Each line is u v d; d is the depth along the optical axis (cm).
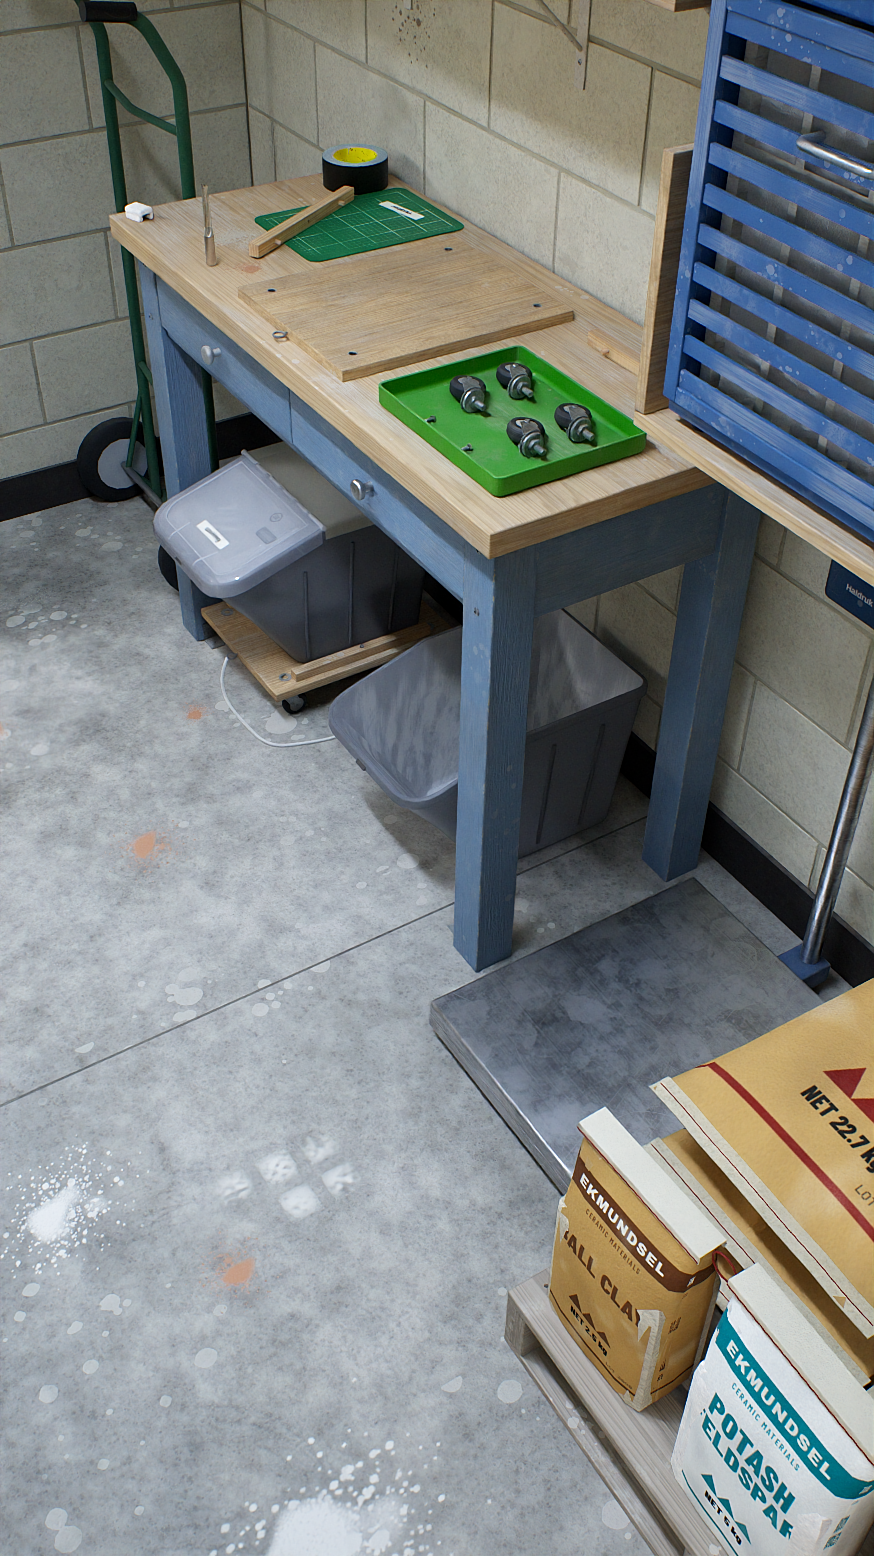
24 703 287.6
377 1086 220.7
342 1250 200.3
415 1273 197.9
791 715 227.4
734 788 247.2
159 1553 170.9
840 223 138.6
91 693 290.2
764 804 241.5
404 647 288.2
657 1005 223.0
